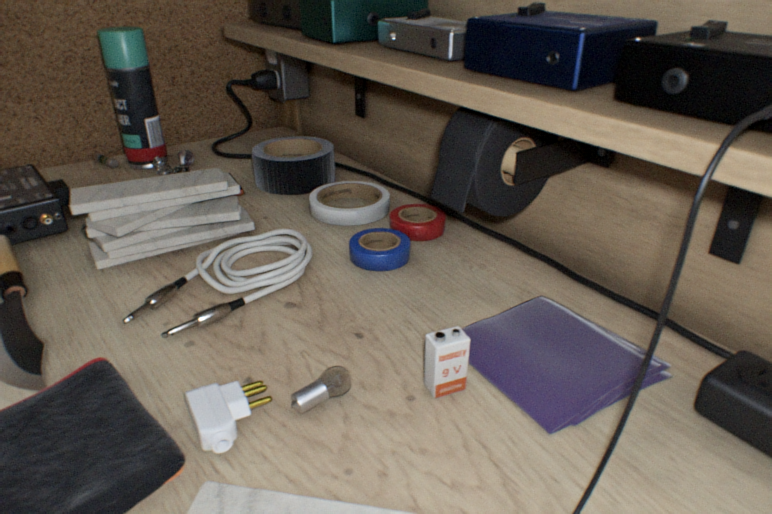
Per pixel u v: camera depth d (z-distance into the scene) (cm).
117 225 55.3
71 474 33.0
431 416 39.2
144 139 82.4
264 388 40.0
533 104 36.4
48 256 60.3
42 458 34.1
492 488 33.9
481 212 67.3
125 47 76.4
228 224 62.3
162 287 52.1
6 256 56.0
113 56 76.7
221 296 53.0
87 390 39.2
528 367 42.3
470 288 54.0
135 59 77.7
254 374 43.2
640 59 32.7
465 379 40.9
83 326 49.0
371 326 48.6
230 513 31.4
